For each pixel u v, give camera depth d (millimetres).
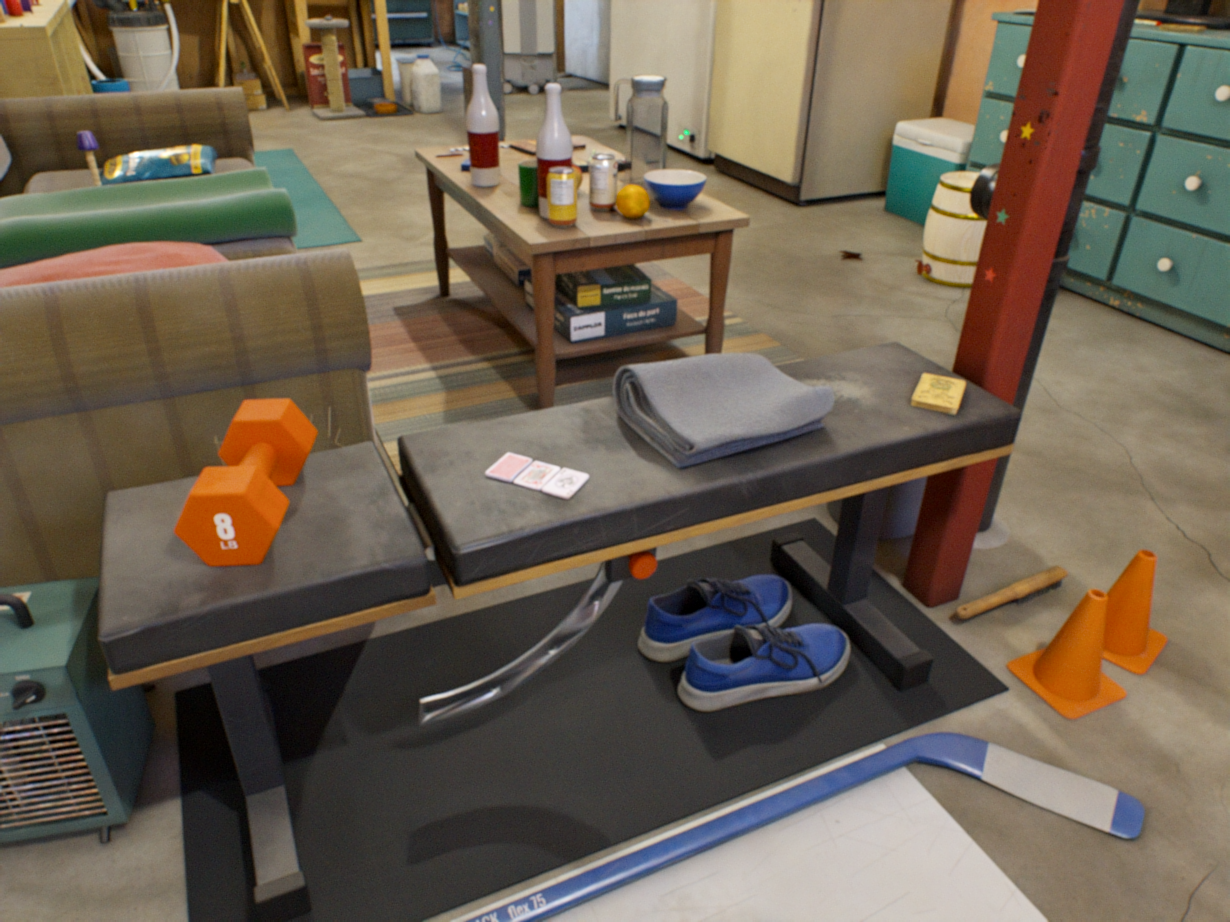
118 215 1847
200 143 2651
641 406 1206
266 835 1125
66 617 1103
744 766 1290
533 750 1310
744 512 1151
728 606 1480
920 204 3645
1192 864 1168
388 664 1457
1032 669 1466
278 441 1046
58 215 1824
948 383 1332
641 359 2486
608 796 1242
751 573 1674
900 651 1426
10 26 2529
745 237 3491
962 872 1150
